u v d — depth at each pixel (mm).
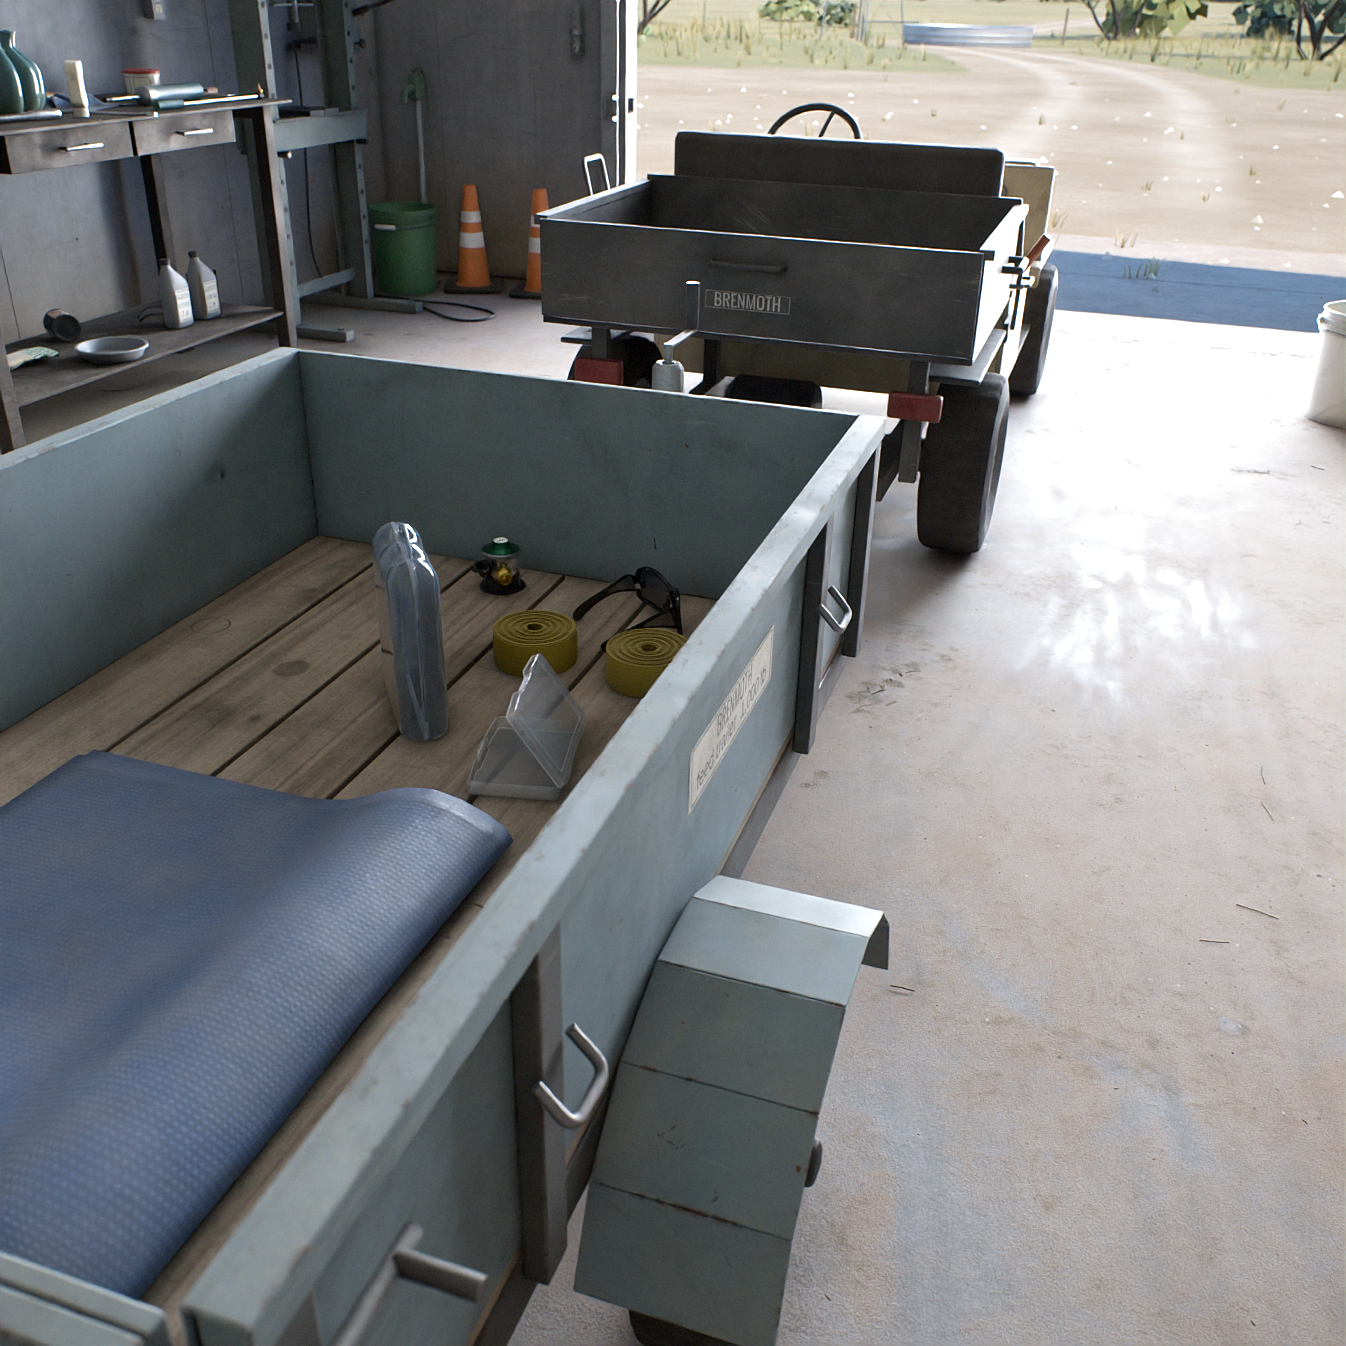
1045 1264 1469
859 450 1691
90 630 1748
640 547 2035
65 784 1525
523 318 5581
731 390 3479
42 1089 1074
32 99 3734
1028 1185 1566
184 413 1852
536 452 2022
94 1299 583
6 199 4208
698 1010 1168
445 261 6381
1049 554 3345
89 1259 910
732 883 1361
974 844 2193
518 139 5997
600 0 5607
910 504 3650
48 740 1617
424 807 1393
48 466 1628
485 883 1379
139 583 1824
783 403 3435
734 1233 1081
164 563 1867
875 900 2052
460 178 6170
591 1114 1119
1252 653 2862
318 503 2200
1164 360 5179
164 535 1856
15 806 1482
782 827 2225
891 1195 1549
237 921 1238
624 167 5894
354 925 1222
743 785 1461
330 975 1168
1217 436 4288
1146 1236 1505
